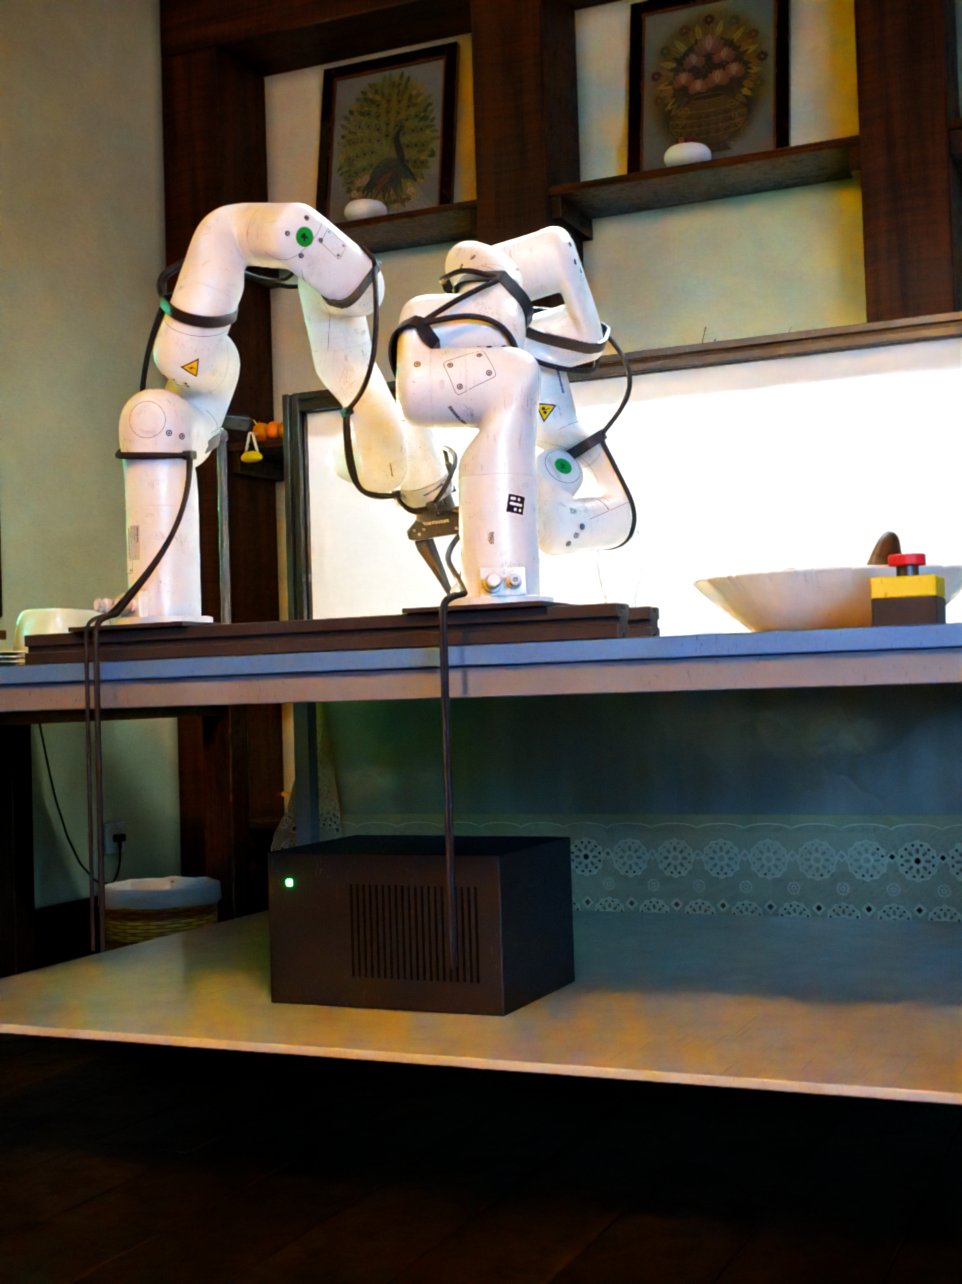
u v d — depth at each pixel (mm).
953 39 4059
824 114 4268
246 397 4798
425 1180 2168
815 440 2982
